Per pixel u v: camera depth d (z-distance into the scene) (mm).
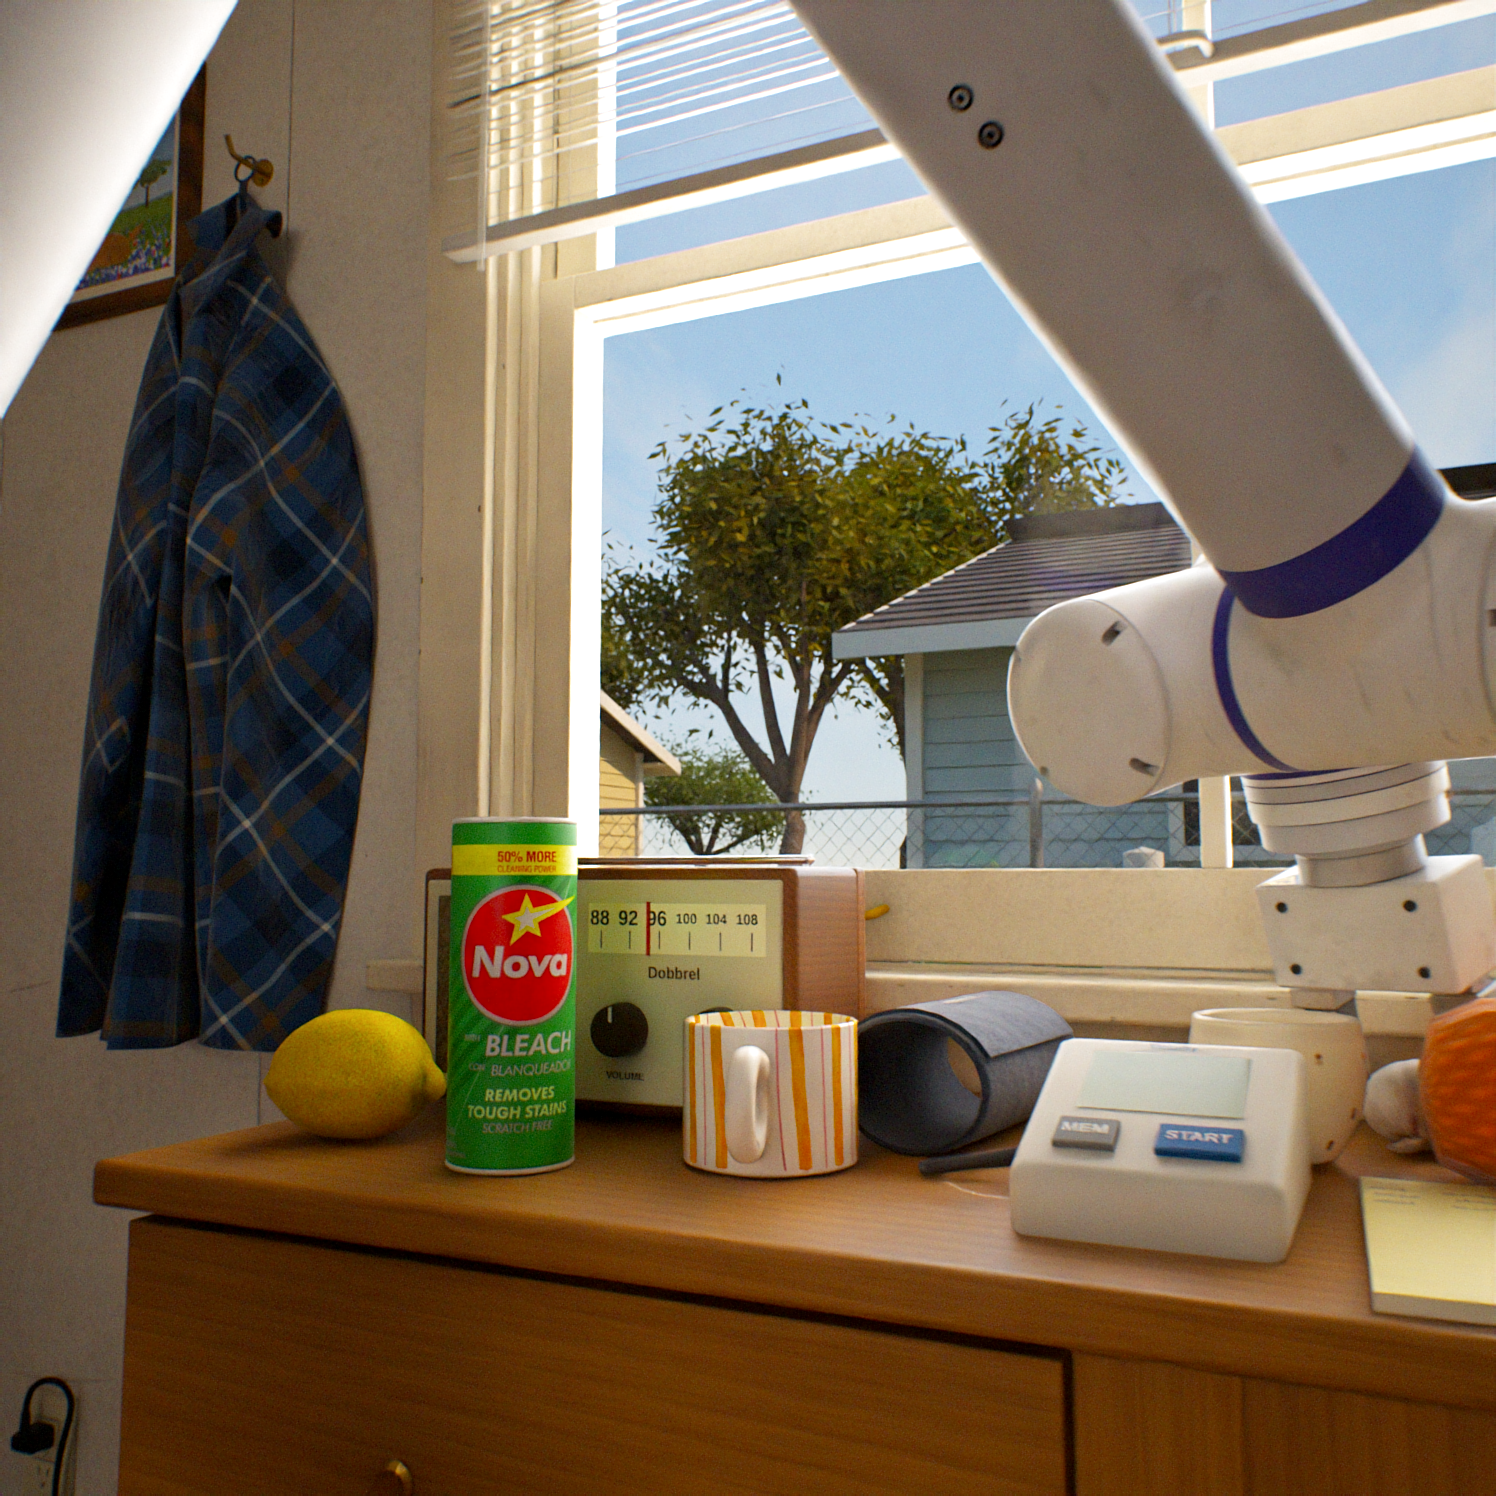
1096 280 468
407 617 1248
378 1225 643
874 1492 543
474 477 1207
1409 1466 464
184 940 1215
